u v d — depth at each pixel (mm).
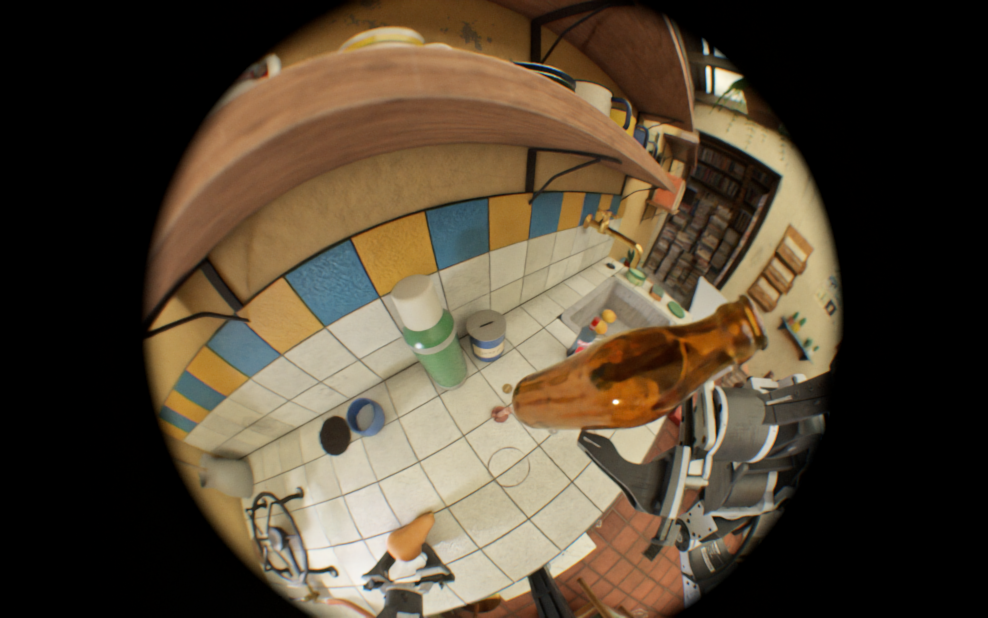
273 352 168
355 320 262
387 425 329
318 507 153
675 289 2153
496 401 379
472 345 416
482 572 124
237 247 73
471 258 344
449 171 211
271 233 105
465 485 257
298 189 103
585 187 397
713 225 1218
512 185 286
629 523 503
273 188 53
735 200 786
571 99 51
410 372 423
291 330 182
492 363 444
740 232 911
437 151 180
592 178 386
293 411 244
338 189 139
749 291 655
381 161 149
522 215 341
